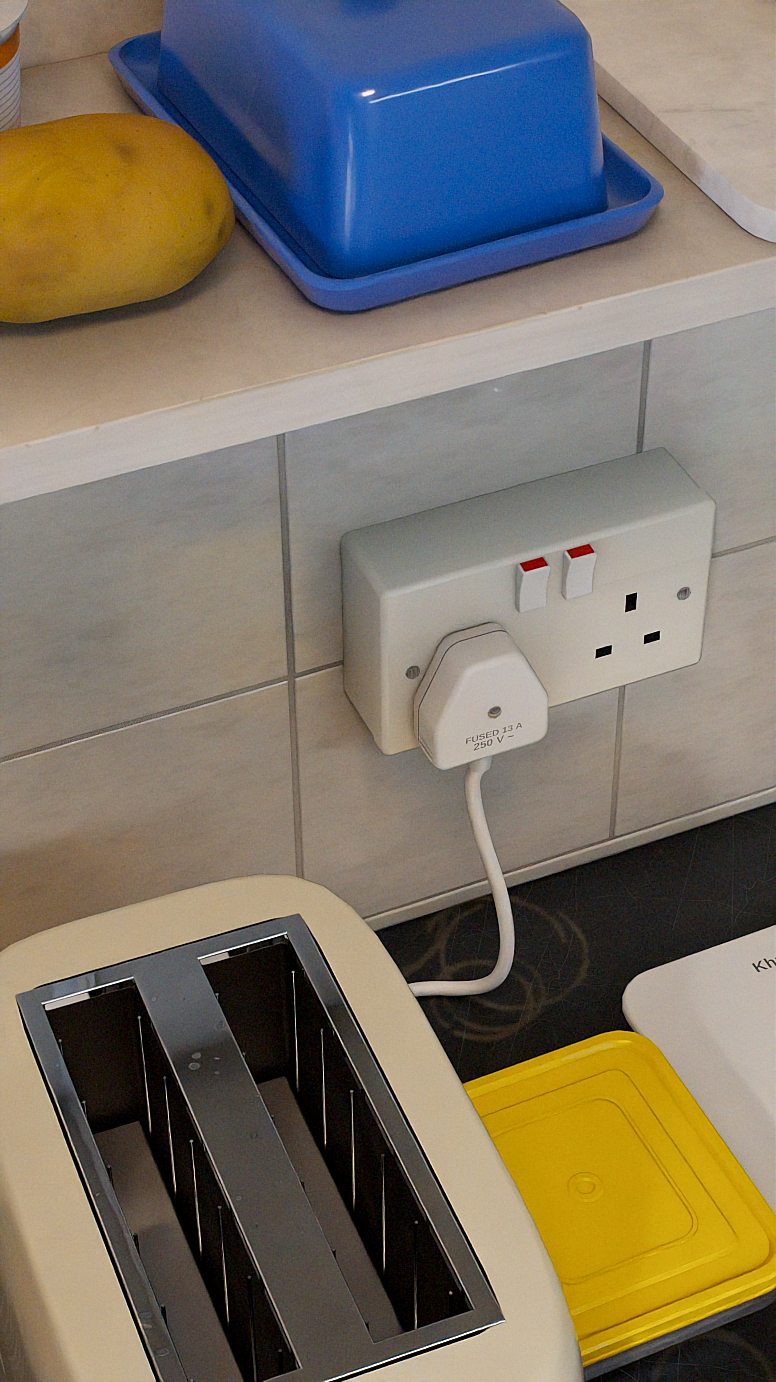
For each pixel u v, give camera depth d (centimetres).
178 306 70.9
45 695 97.5
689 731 114.6
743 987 109.3
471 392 96.8
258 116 72.7
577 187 72.2
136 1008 87.4
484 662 96.8
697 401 102.0
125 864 105.0
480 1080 102.6
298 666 102.0
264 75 71.7
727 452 104.5
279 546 97.7
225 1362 83.4
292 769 105.7
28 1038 93.6
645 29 80.9
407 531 98.6
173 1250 86.7
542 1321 76.2
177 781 103.3
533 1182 98.8
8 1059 84.0
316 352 69.1
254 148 73.5
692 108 77.0
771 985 109.3
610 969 112.5
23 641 95.4
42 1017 85.3
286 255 70.3
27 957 87.5
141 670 98.7
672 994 109.0
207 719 101.8
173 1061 83.8
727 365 101.4
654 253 72.8
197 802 104.5
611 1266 95.8
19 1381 84.9
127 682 98.8
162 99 78.6
